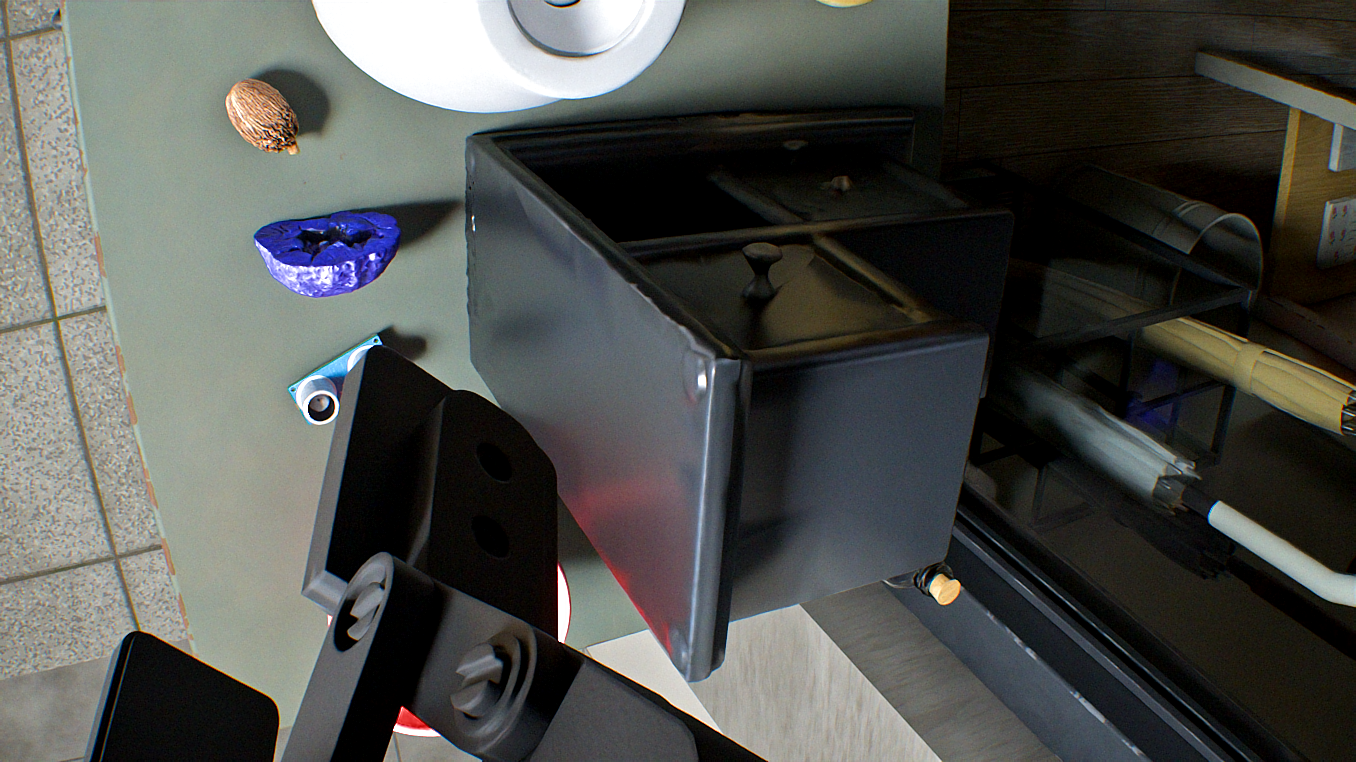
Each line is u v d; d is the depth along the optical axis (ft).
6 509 3.772
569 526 1.930
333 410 1.606
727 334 1.162
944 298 1.559
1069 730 1.926
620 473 1.196
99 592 4.074
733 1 1.655
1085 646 1.994
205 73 1.378
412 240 1.604
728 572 1.082
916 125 1.889
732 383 0.973
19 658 4.021
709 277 1.298
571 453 1.336
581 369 1.258
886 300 1.268
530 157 1.564
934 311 1.228
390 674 0.335
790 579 1.211
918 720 2.093
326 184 1.516
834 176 1.691
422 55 1.106
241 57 1.391
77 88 1.309
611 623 2.060
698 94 1.697
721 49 1.681
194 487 1.610
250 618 1.740
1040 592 2.126
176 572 1.651
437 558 0.383
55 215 3.456
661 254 1.343
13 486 3.753
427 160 1.564
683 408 1.023
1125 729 1.805
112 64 1.317
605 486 1.245
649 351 1.075
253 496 1.659
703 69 1.683
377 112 1.504
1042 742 2.016
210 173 1.437
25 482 3.769
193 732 0.562
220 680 0.598
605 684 0.278
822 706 2.411
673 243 1.359
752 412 1.088
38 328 3.579
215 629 1.720
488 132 1.585
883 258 1.483
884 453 1.186
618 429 1.182
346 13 1.184
